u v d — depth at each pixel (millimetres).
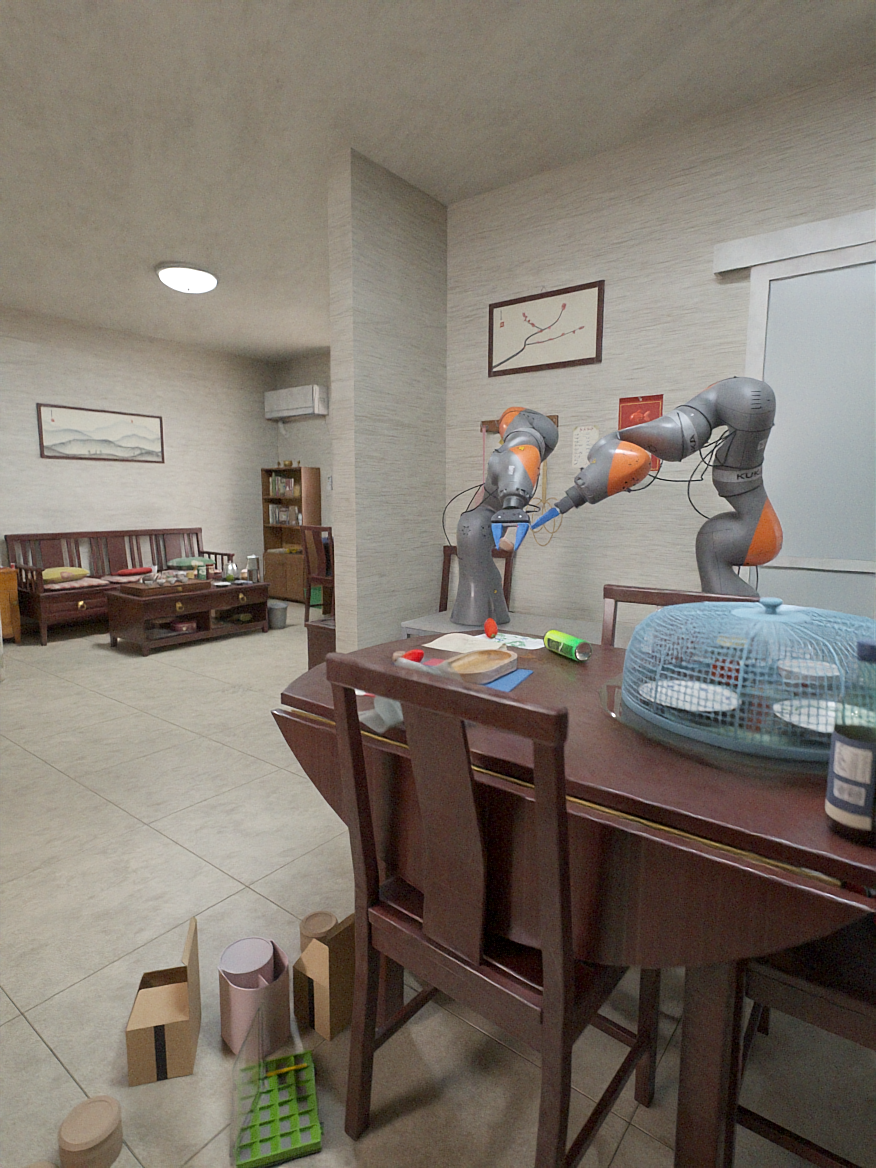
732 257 2456
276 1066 1288
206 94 2409
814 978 970
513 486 1887
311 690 1379
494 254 3177
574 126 2602
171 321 5544
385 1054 1347
